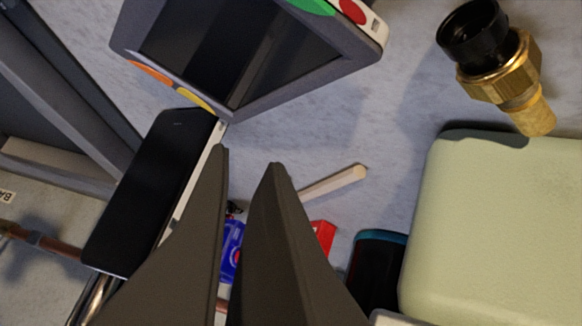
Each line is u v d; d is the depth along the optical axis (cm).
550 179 17.9
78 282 64.4
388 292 35.5
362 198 33.9
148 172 27.9
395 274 36.1
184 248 5.5
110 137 37.9
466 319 16.4
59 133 44.6
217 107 25.1
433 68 18.6
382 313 16.7
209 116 27.8
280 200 7.5
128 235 25.3
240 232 42.6
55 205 72.1
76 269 65.5
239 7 15.7
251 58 18.8
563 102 17.9
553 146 18.8
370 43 14.3
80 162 48.0
